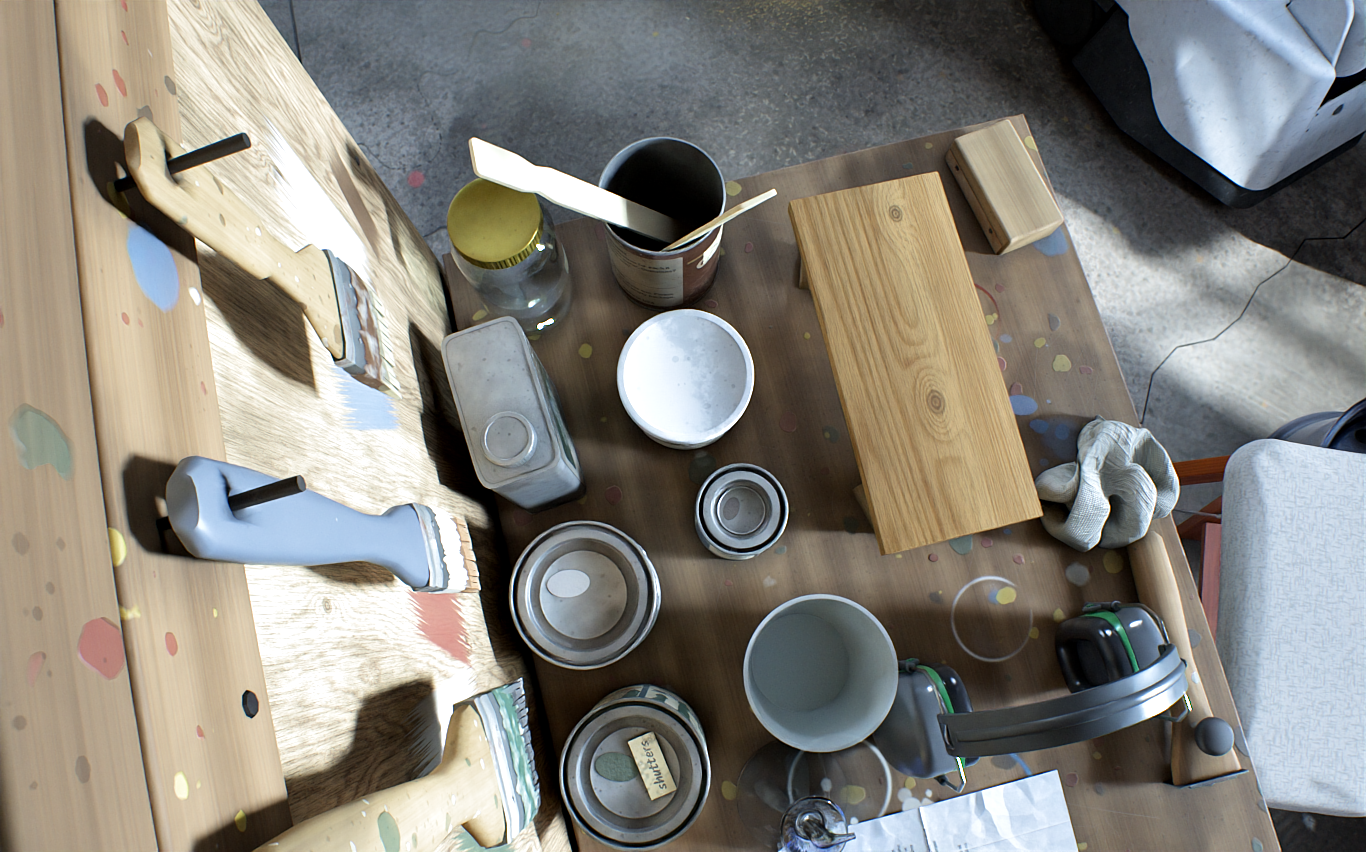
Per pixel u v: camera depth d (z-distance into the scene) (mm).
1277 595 967
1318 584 969
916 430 742
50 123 97
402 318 641
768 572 778
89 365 211
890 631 767
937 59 1817
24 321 85
